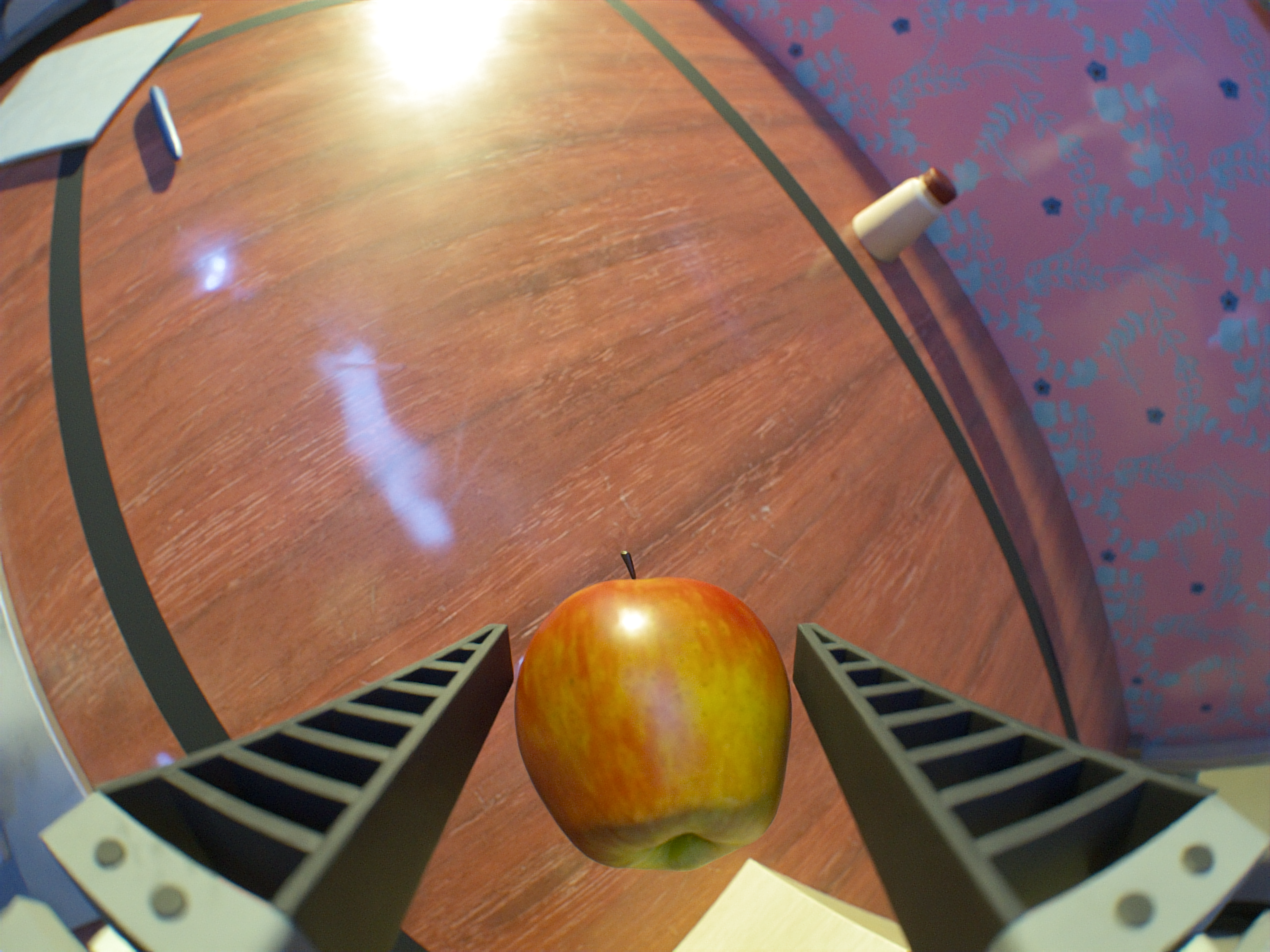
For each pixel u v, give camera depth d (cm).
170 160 19.3
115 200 16.9
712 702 7.4
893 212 41.5
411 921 15.4
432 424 24.1
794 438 33.8
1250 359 26.5
